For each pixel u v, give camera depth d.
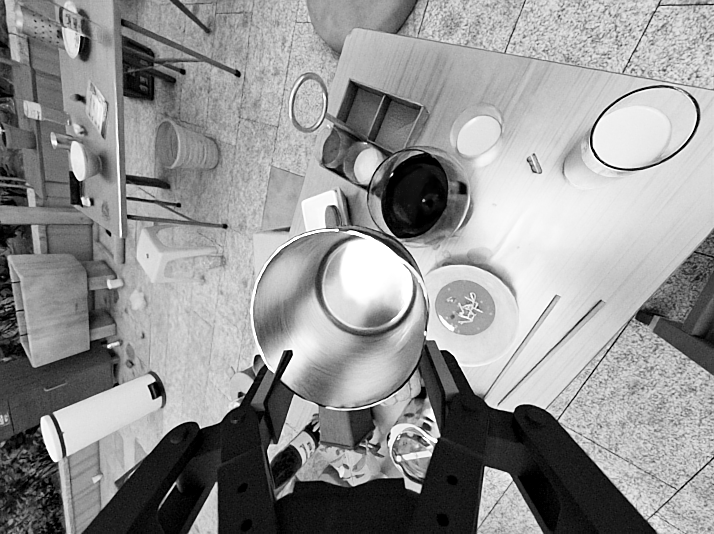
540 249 0.377
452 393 0.097
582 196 0.345
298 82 0.295
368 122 0.478
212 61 1.217
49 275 2.163
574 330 0.366
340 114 0.478
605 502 0.060
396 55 0.440
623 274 0.336
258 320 0.120
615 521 0.057
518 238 0.389
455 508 0.058
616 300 0.343
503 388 0.430
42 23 1.034
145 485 0.074
